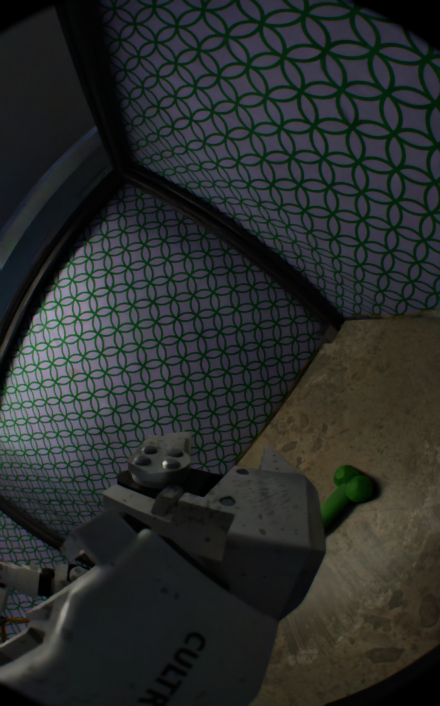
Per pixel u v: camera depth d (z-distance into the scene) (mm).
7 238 224
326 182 176
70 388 389
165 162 290
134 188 363
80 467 412
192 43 65
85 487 411
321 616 102
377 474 178
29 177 765
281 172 199
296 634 99
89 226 360
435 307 198
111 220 363
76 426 400
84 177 989
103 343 388
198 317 409
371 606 77
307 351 436
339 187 171
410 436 167
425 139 57
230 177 251
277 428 402
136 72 113
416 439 159
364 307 328
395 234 169
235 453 446
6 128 390
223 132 181
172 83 126
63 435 402
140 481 65
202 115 166
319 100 89
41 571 126
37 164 740
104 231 365
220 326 416
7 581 80
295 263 367
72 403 391
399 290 229
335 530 175
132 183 344
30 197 213
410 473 144
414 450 154
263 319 417
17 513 384
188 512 51
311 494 59
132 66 103
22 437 387
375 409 233
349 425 258
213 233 377
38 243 1012
